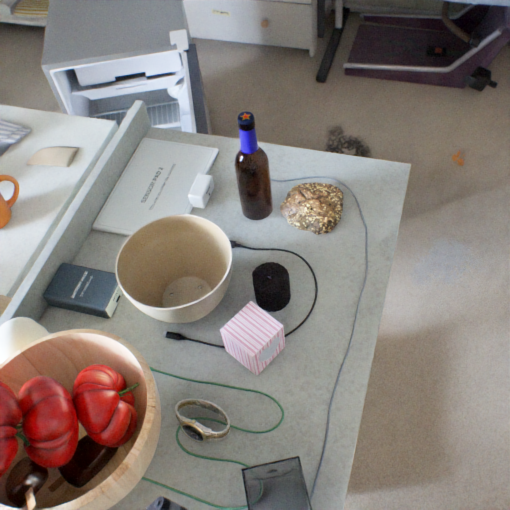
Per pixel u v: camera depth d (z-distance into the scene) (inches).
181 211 42.95
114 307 38.51
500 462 58.84
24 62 106.56
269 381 34.94
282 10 94.32
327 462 31.88
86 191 41.70
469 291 70.87
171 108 83.45
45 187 46.12
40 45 109.42
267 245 41.02
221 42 105.52
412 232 76.82
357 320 36.93
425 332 68.06
